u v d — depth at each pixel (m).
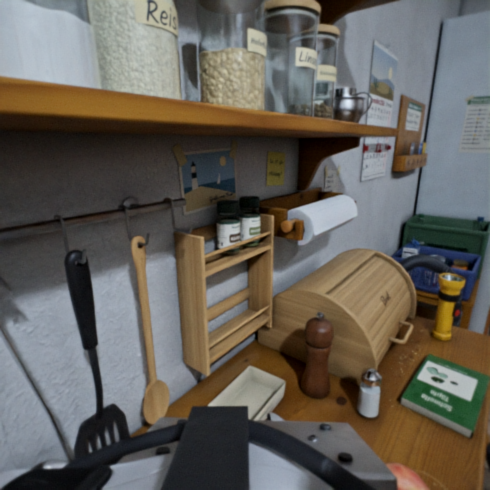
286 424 0.186
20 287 0.381
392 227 1.760
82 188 0.418
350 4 0.677
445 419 0.554
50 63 0.229
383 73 1.214
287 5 0.457
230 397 0.615
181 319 0.593
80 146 0.407
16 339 0.387
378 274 0.820
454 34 1.790
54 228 0.358
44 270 0.399
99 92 0.216
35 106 0.189
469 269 1.748
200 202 0.586
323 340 0.581
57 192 0.395
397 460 0.497
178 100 0.268
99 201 0.439
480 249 1.693
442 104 1.898
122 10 0.302
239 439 0.089
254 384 0.657
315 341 0.584
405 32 1.352
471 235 1.706
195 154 0.557
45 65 0.227
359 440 0.164
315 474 0.082
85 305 0.372
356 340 0.630
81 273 0.362
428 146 1.991
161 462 0.098
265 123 0.366
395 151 1.519
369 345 0.615
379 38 1.135
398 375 0.680
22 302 0.386
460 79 1.821
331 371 0.683
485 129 1.805
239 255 0.612
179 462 0.079
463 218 1.968
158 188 0.511
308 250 0.980
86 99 0.210
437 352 0.754
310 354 0.603
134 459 0.136
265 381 0.647
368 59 1.090
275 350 0.767
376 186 1.406
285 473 0.084
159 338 0.567
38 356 0.411
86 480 0.097
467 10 2.157
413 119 1.659
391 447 0.519
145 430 0.554
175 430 0.110
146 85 0.325
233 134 0.520
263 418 0.560
